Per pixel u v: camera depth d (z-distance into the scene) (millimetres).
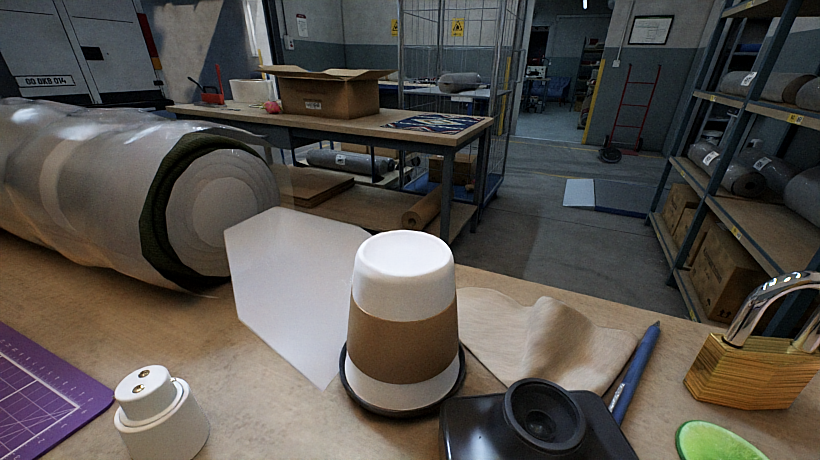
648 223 2619
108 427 203
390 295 180
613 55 4706
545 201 3045
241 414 213
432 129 1663
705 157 2000
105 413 211
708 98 1909
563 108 9696
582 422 157
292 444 197
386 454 194
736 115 2506
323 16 5582
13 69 3875
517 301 322
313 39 5484
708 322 1465
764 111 1312
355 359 208
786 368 206
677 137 2319
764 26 4024
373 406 204
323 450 195
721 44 3948
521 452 153
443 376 213
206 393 226
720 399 225
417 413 205
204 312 296
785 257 1124
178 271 287
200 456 190
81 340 264
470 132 1675
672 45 4419
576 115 8399
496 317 295
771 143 2299
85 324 280
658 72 4446
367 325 192
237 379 236
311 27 5394
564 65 10836
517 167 4023
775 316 1006
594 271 2026
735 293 1396
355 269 195
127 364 245
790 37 2352
